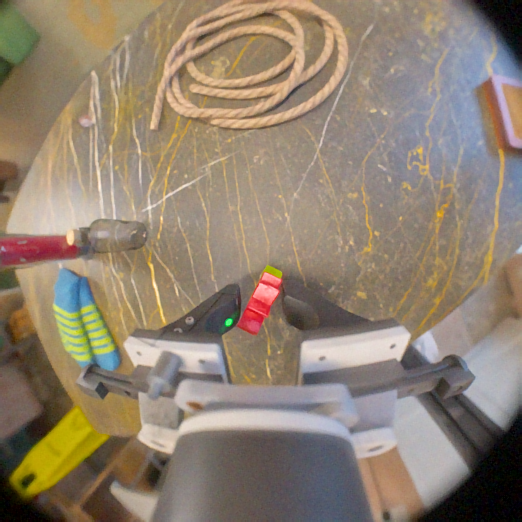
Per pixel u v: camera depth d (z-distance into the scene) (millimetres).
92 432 943
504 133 106
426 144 148
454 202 141
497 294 569
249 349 207
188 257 224
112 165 257
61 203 300
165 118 230
